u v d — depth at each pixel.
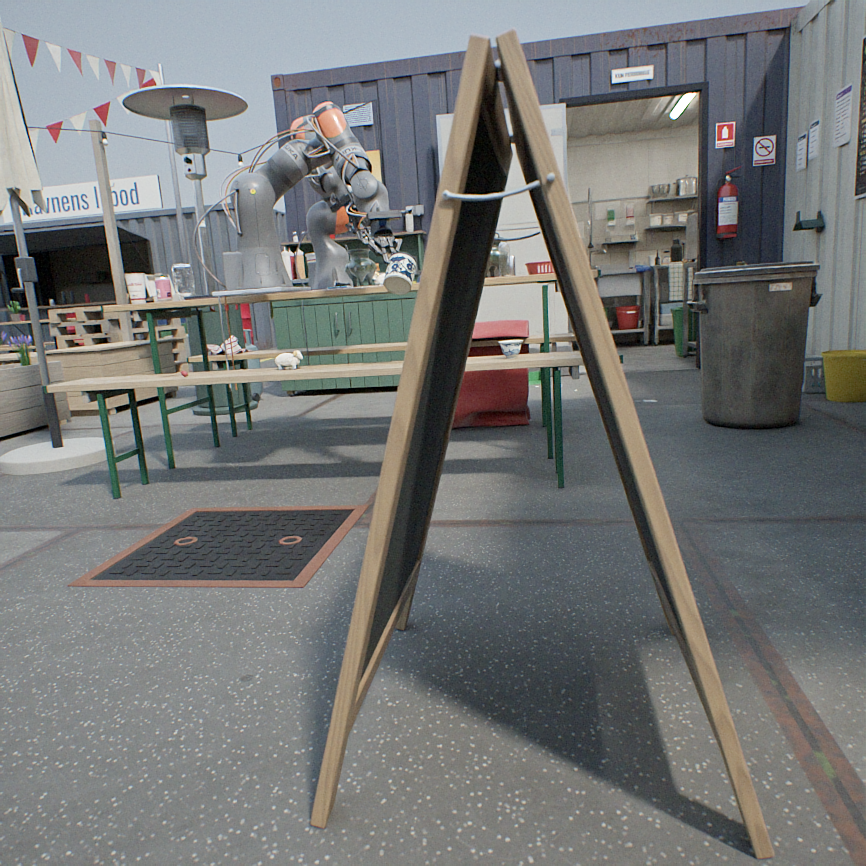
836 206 4.217
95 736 1.159
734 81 4.976
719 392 3.181
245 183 2.533
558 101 5.179
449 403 1.283
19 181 3.189
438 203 0.725
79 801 1.005
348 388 5.718
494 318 5.478
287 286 2.657
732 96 4.998
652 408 3.845
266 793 0.994
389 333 5.187
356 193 2.449
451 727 1.117
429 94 5.326
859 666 1.210
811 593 1.498
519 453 2.988
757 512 2.035
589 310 0.722
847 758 0.984
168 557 1.994
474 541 1.956
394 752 1.065
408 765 1.033
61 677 1.361
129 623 1.581
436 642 1.397
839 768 0.965
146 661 1.401
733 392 3.126
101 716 1.217
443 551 1.895
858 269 3.979
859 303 3.981
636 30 4.992
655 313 7.583
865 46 3.760
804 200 4.730
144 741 1.136
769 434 3.021
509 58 0.684
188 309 3.452
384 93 5.371
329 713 1.179
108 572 1.908
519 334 3.433
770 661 1.245
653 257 7.875
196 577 1.827
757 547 1.772
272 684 1.282
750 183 5.081
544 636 1.391
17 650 1.487
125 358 5.274
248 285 2.594
